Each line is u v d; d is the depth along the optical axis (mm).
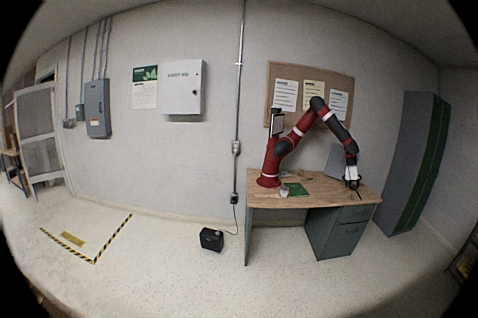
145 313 733
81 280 733
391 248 1328
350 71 1344
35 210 1123
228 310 905
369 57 1280
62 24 721
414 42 1040
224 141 1566
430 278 716
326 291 1027
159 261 1249
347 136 974
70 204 1596
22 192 1244
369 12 958
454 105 1040
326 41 1260
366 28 1172
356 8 983
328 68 1346
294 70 1352
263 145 1581
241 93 1431
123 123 1488
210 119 1500
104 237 1315
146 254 1288
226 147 1584
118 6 953
